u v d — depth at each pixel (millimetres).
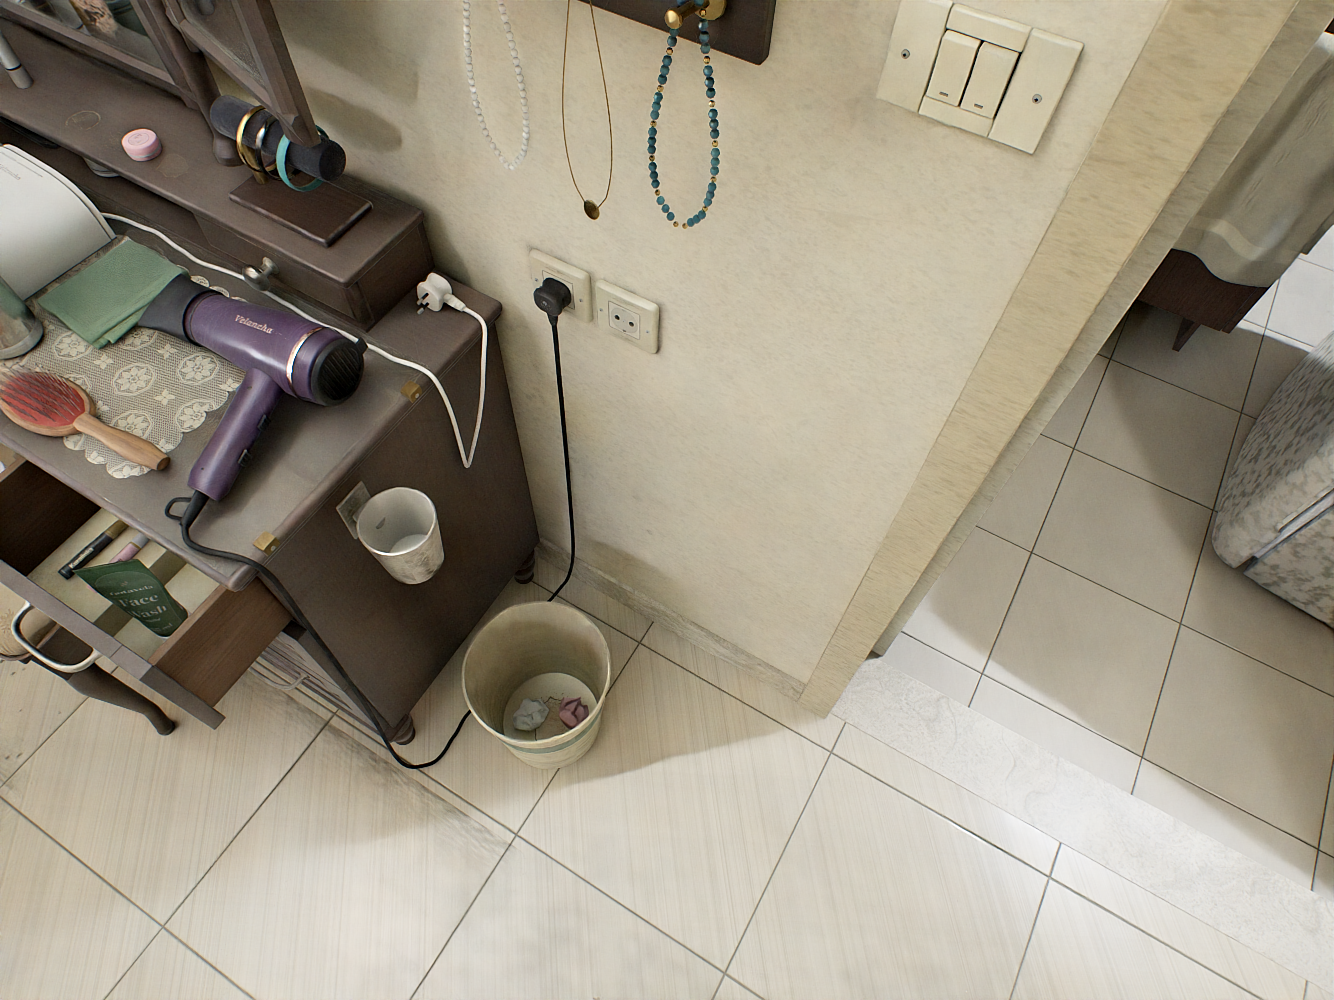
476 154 896
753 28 609
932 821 1465
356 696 1243
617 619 1645
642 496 1290
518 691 1560
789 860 1427
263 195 975
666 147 754
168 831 1428
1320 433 1473
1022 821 1468
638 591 1590
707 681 1587
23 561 1032
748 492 1120
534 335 1106
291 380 892
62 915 1360
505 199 927
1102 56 521
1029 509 1795
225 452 869
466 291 1051
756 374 927
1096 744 1540
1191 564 1736
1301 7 575
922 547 985
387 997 1312
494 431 1231
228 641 941
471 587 1418
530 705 1509
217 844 1420
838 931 1374
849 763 1514
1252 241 1646
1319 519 1495
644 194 812
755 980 1335
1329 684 1609
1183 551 1751
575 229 904
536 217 923
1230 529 1662
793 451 998
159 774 1476
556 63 748
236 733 1515
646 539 1399
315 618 1038
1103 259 605
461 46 792
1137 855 1441
